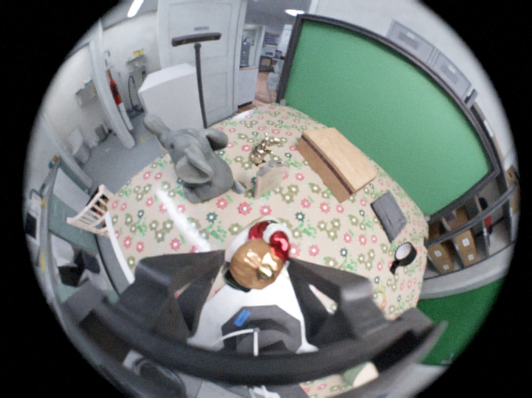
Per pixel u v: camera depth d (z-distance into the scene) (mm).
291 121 730
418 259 420
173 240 344
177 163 282
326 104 673
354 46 330
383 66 320
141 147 1588
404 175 588
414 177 541
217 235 378
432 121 305
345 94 560
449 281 564
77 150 831
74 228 428
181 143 262
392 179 659
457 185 313
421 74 206
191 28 581
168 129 270
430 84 202
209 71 1251
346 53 385
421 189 534
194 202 389
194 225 379
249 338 187
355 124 640
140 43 811
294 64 592
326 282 57
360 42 294
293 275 96
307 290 83
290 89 740
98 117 1195
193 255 72
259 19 2151
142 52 1023
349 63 419
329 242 418
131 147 1542
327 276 61
